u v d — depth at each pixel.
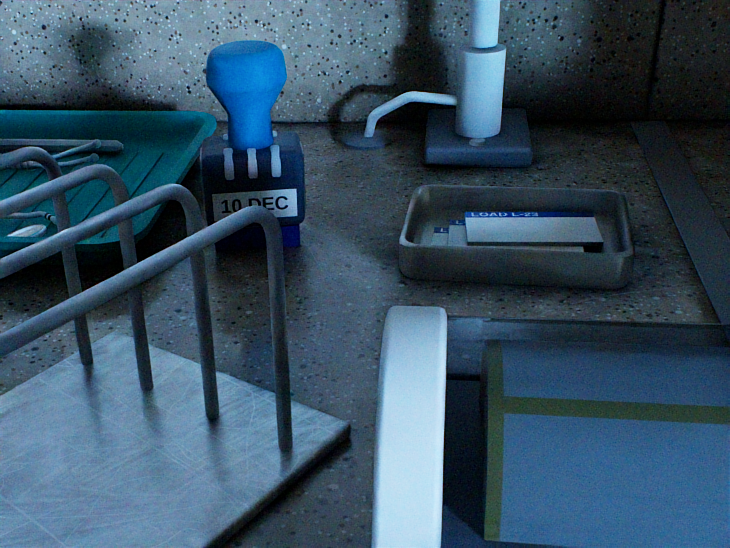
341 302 0.439
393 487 0.202
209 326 0.337
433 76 0.629
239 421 0.352
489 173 0.563
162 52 0.650
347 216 0.521
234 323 0.427
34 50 0.663
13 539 0.304
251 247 0.491
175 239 0.507
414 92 0.589
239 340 0.414
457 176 0.562
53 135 0.637
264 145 0.471
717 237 0.472
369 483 0.328
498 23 0.560
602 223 0.489
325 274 0.464
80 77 0.667
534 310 0.424
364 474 0.333
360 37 0.625
